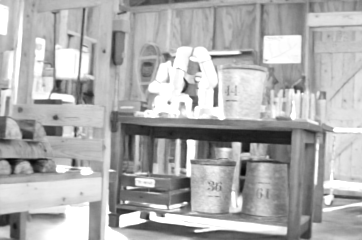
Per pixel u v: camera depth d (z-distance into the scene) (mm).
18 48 2105
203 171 2893
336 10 5649
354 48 5541
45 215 3384
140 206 3040
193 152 4121
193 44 6399
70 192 1687
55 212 3454
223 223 3494
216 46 6264
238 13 6159
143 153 3498
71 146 1910
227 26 6213
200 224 3404
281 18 5925
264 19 6014
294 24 5855
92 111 1876
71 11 5652
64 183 1655
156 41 6629
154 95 6602
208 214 2887
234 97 2818
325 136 3678
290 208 2635
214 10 6240
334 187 4191
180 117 2992
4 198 1395
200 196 2908
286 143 3113
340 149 5561
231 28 6190
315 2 5757
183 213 2896
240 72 2801
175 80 3112
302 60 5797
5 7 4676
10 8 4743
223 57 6116
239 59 6028
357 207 4776
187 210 3016
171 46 6522
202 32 6353
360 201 5358
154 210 2976
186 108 2991
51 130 2116
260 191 2752
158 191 3375
